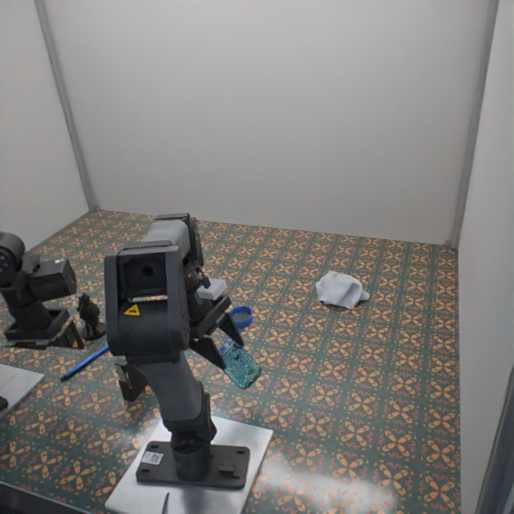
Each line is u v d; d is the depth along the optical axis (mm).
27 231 1555
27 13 1459
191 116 1509
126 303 557
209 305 837
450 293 1217
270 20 1290
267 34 1311
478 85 1182
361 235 1513
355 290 1203
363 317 1152
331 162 1428
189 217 778
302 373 999
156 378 615
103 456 848
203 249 1503
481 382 676
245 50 1352
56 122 1620
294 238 1531
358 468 797
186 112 1508
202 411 731
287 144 1447
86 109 1629
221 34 1352
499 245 662
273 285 1299
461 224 1367
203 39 1377
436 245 1437
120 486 783
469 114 1239
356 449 830
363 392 943
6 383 1011
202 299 807
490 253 740
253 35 1324
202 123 1508
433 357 1018
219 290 772
